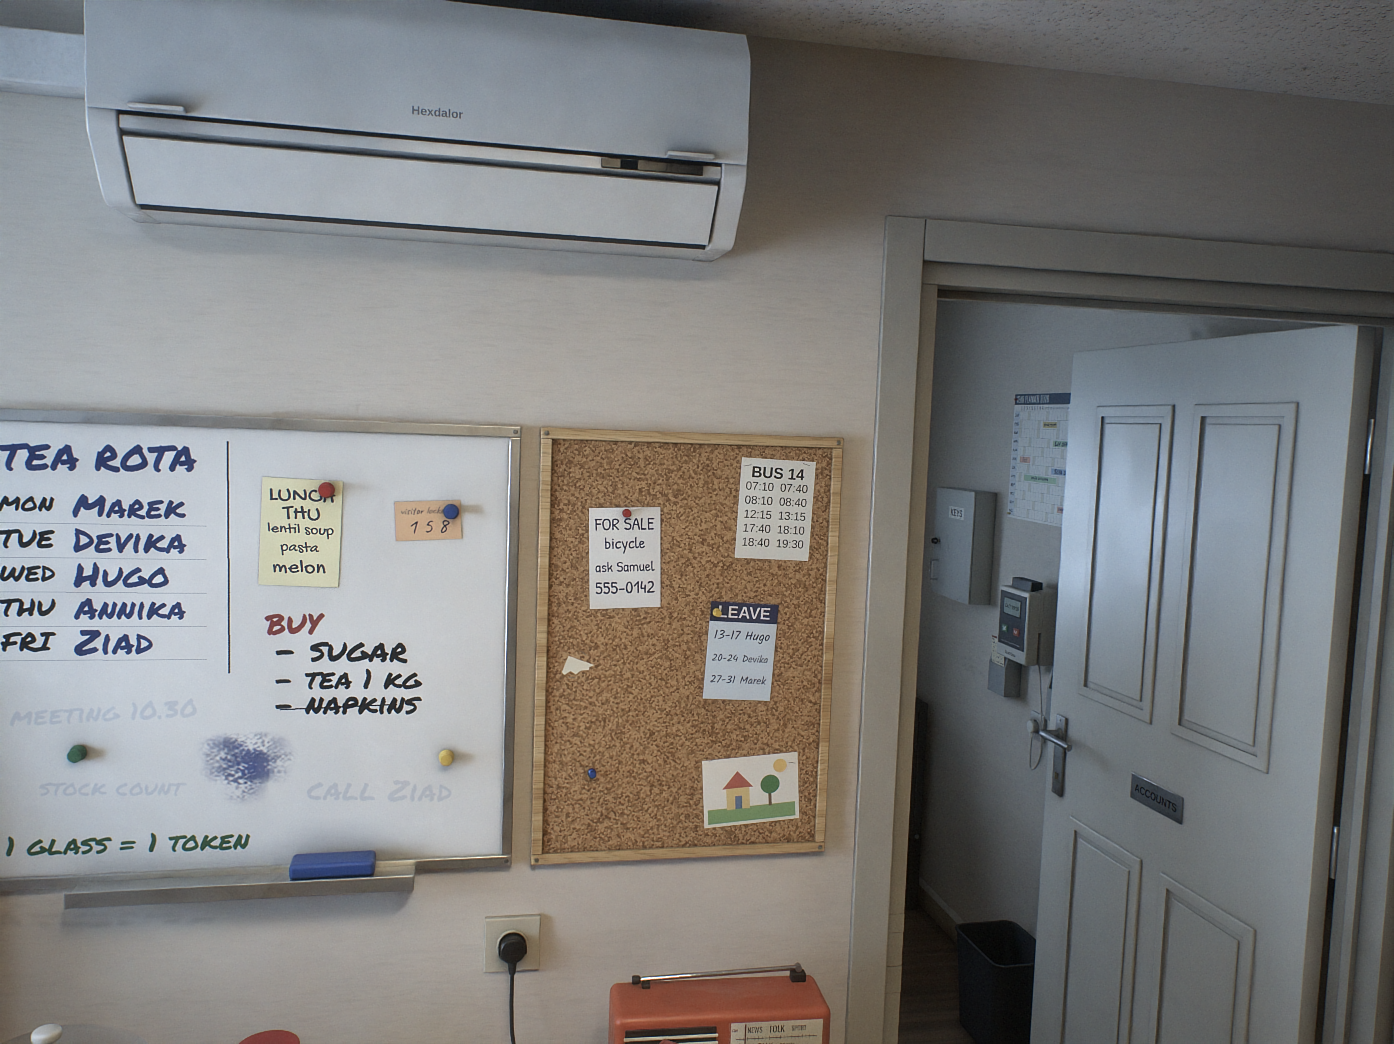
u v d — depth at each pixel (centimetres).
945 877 406.0
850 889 175.5
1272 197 179.5
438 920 162.4
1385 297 186.1
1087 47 160.2
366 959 160.8
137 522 147.7
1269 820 218.9
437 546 156.0
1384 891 197.7
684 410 162.9
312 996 159.7
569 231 143.6
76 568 146.7
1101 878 271.5
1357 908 202.6
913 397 168.7
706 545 163.8
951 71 166.5
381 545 154.5
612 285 159.1
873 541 169.5
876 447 168.3
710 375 163.2
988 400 378.8
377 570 154.7
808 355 166.0
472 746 159.7
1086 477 280.5
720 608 165.0
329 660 154.5
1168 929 247.8
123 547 147.7
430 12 133.6
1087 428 280.4
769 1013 151.0
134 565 148.2
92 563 147.1
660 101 138.5
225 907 156.0
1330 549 205.1
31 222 143.2
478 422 157.0
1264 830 220.1
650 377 161.4
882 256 167.0
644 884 168.4
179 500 148.6
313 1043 160.3
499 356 156.8
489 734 160.0
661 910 169.3
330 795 156.2
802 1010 151.8
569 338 158.5
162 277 146.9
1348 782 205.9
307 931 158.7
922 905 423.3
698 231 146.2
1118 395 268.1
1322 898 209.7
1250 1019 223.3
